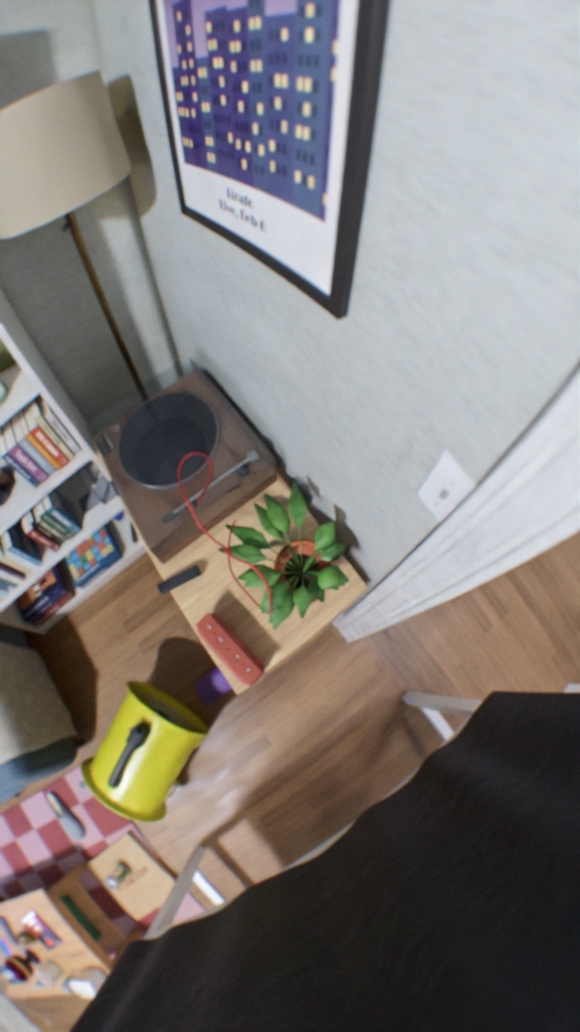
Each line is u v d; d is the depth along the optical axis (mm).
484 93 110
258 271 507
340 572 745
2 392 659
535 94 86
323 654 1526
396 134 189
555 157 113
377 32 105
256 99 234
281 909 476
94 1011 229
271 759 1371
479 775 511
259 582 707
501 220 183
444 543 502
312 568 793
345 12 99
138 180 603
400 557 689
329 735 1408
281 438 878
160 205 610
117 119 459
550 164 120
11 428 797
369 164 230
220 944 423
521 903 209
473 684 1467
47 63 235
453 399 354
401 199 239
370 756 1372
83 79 239
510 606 1587
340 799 1307
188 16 152
